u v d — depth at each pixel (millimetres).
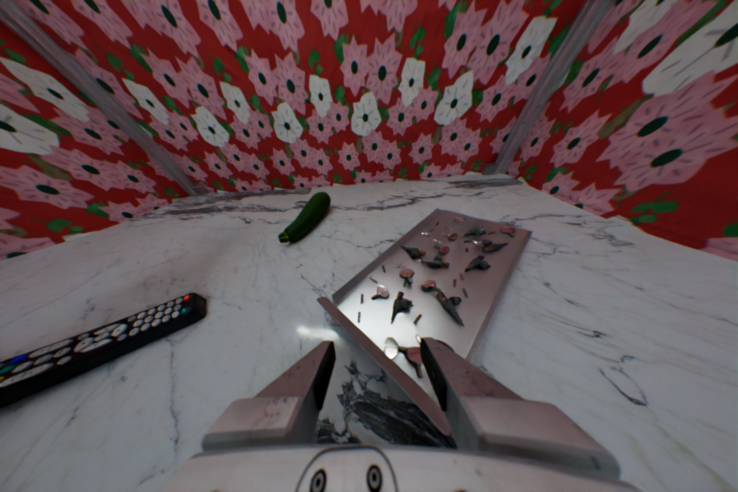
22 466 161
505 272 242
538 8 351
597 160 321
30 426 178
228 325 224
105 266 344
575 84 365
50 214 411
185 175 598
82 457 157
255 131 490
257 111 459
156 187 550
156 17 388
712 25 260
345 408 151
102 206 462
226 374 182
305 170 556
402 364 170
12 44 417
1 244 376
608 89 322
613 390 150
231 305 248
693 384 154
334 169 548
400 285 243
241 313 236
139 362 203
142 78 449
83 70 456
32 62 428
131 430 162
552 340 176
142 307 262
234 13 368
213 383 177
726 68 247
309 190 578
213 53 404
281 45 383
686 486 124
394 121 452
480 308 206
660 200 265
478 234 305
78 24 415
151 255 361
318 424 146
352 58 385
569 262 246
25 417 184
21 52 422
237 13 367
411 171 539
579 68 363
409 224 362
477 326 190
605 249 258
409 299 224
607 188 307
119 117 487
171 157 565
